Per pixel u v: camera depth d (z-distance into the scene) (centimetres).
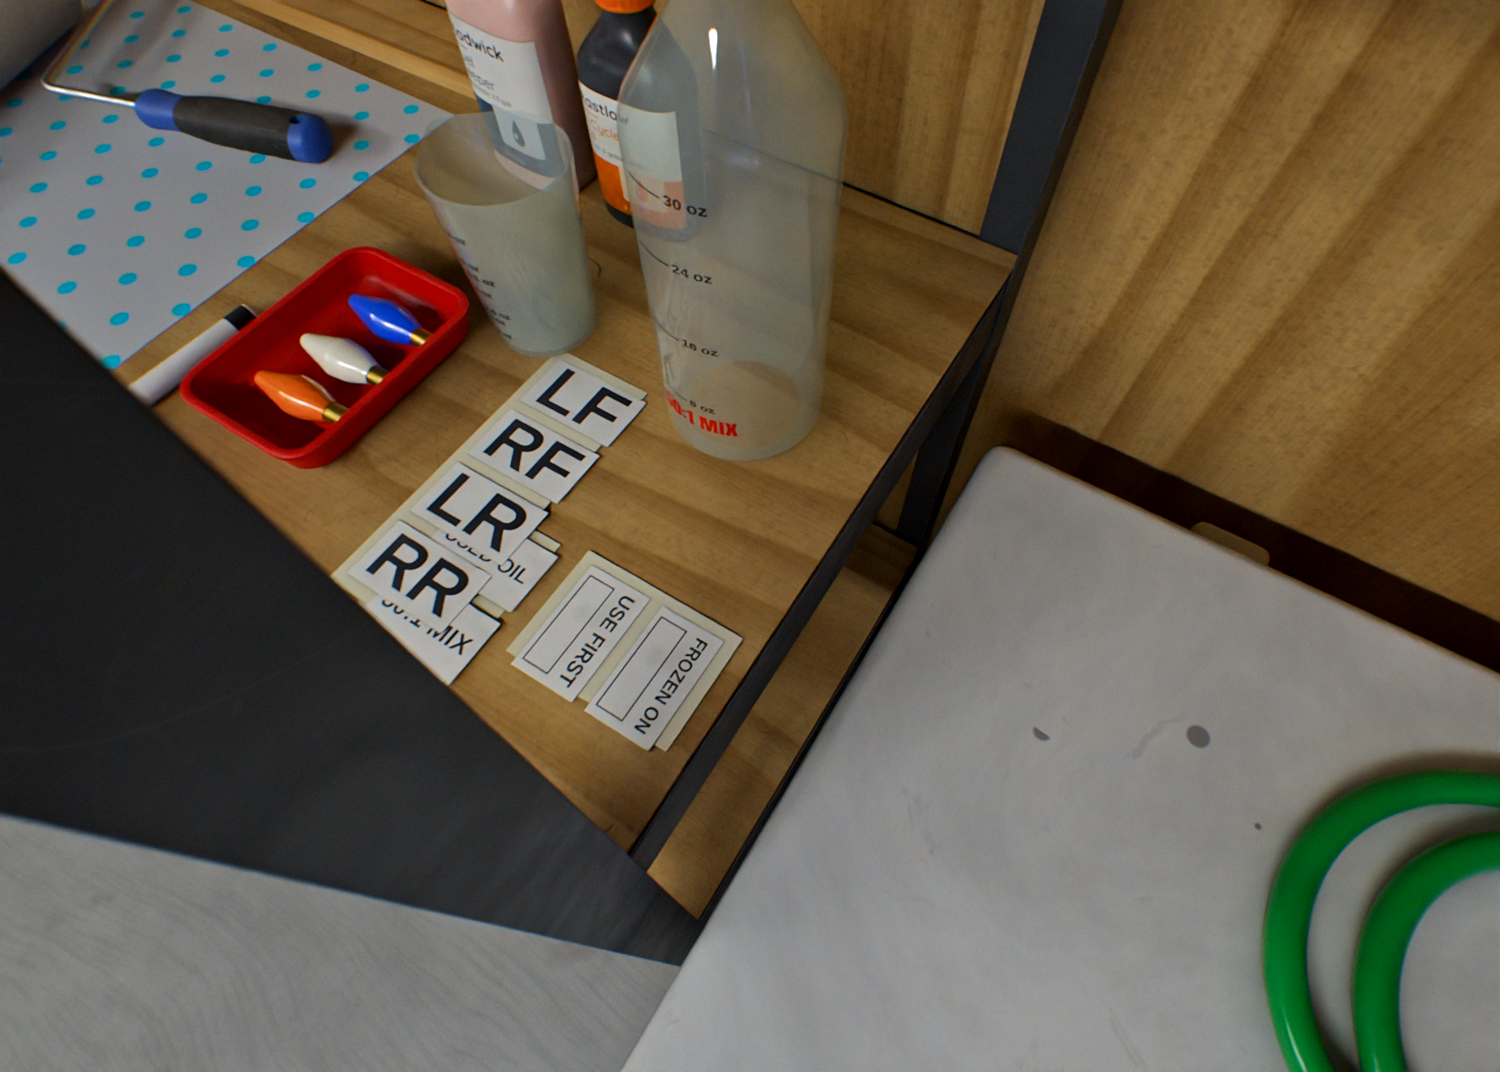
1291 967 36.7
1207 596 47.8
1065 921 39.1
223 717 9.8
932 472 75.4
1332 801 42.1
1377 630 46.9
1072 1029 36.9
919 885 39.8
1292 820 41.6
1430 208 39.0
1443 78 35.0
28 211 52.4
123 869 117.0
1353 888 40.0
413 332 45.5
